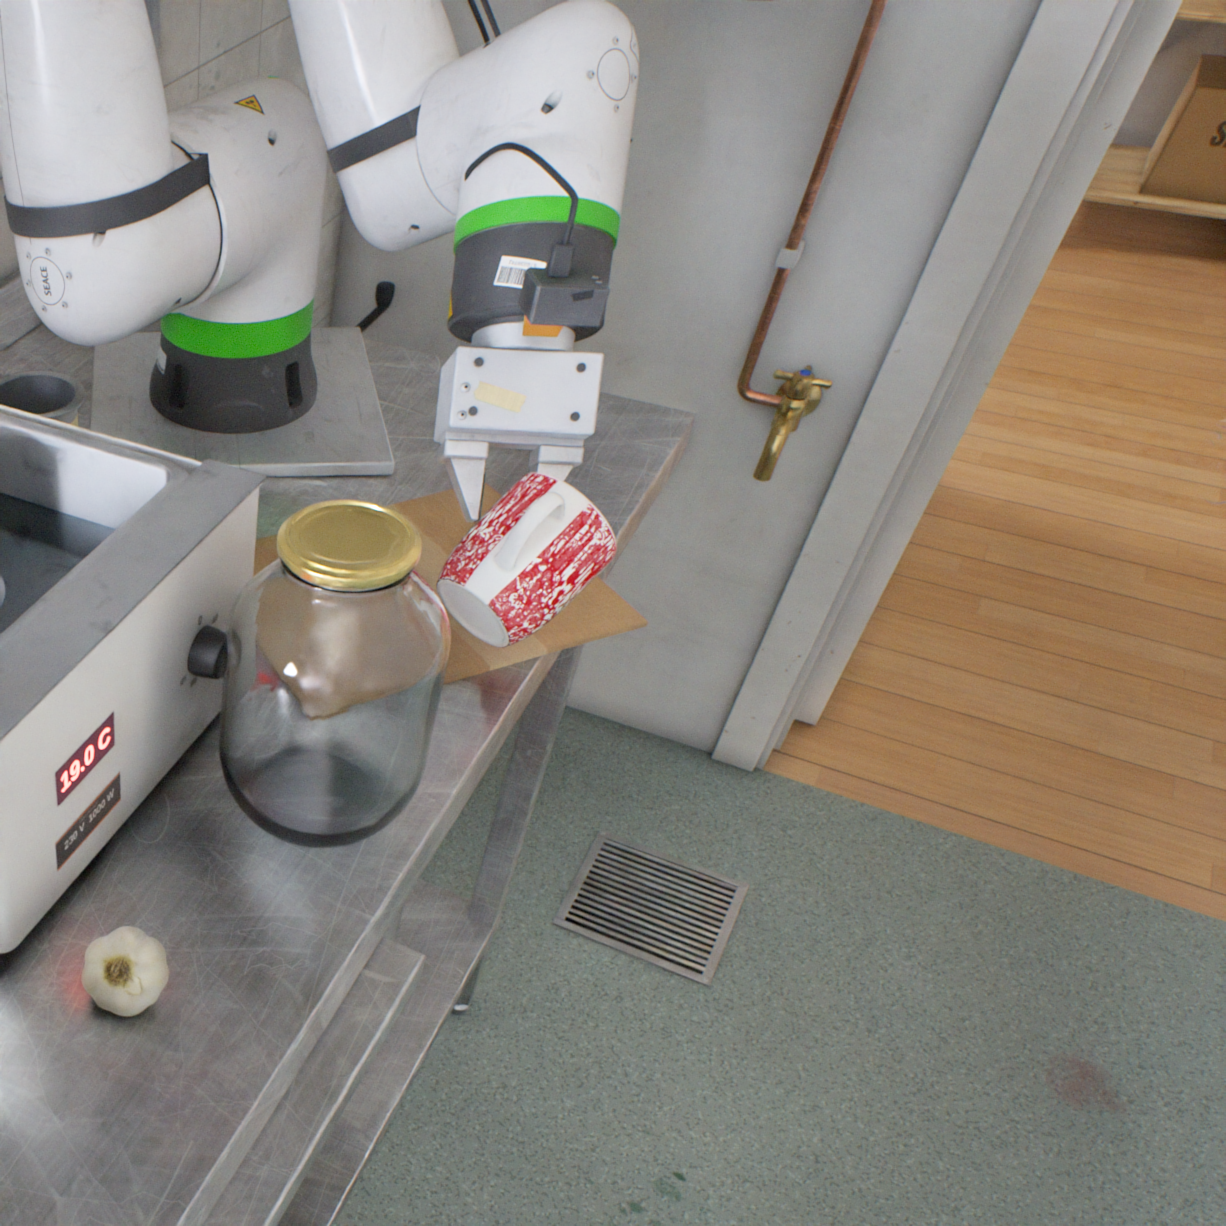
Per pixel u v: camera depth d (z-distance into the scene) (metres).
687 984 1.799
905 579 2.429
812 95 1.494
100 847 0.773
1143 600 2.350
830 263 1.590
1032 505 2.580
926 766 2.077
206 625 0.779
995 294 1.568
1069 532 2.509
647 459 1.083
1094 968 1.784
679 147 1.601
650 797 2.058
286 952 0.732
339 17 0.866
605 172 0.790
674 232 1.665
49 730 0.657
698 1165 1.604
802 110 1.508
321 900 0.758
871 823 1.995
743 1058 1.710
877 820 1.999
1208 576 2.391
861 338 1.623
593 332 0.843
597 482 1.062
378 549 0.667
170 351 1.115
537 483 0.836
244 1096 0.667
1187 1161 1.577
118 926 0.751
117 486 0.815
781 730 2.096
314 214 1.023
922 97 1.440
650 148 1.619
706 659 2.022
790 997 1.775
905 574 2.440
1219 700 2.153
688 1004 1.775
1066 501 2.584
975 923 1.849
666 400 1.804
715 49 1.517
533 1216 1.568
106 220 0.878
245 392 1.101
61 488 0.844
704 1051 1.720
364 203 0.929
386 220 0.927
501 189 0.799
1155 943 1.809
